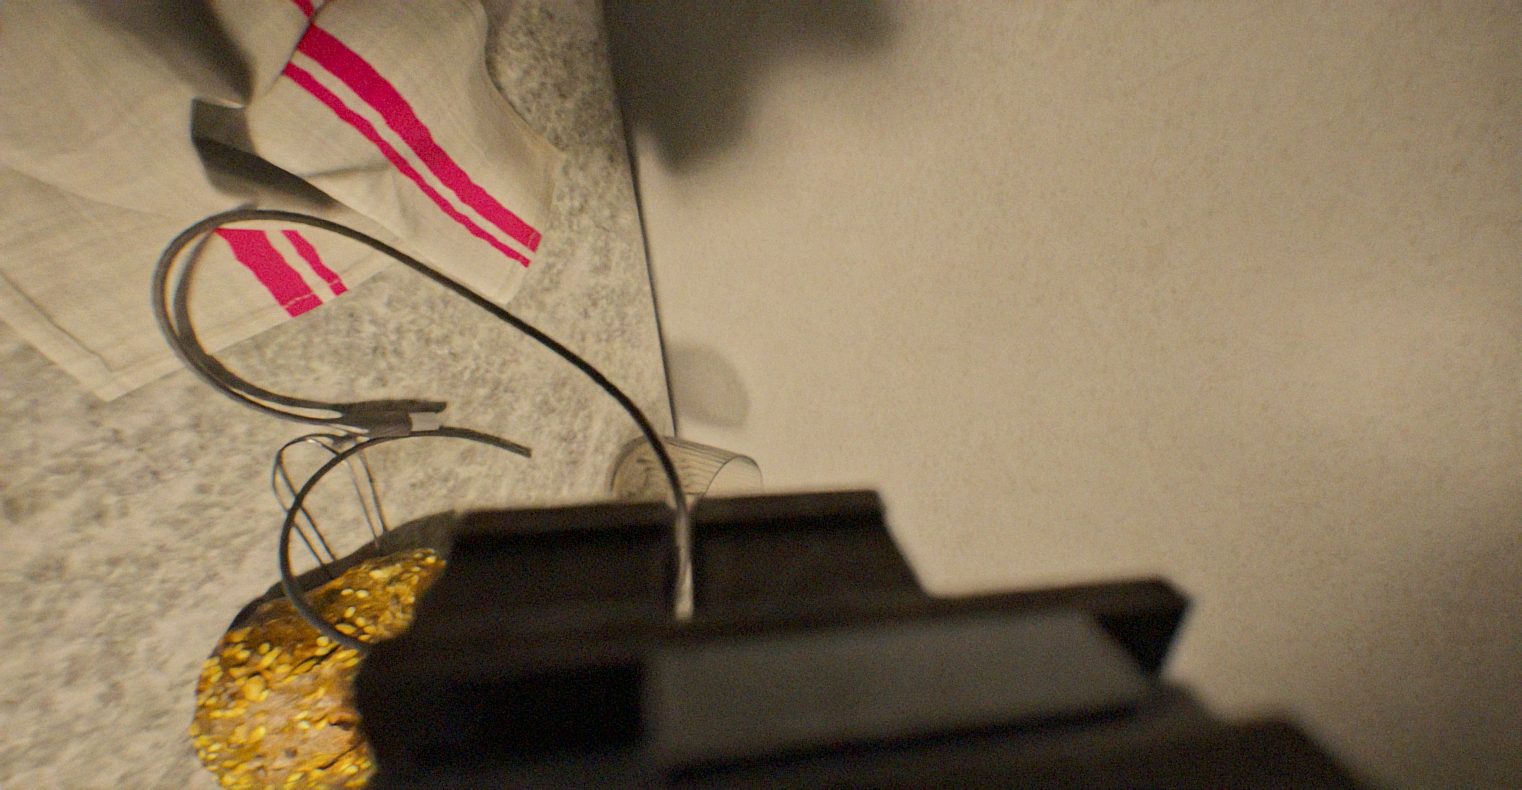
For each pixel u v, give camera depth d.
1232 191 0.227
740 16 0.328
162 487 0.181
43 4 0.121
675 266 0.433
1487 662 0.230
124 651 0.177
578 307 0.325
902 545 0.059
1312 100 0.205
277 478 0.207
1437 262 0.201
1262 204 0.223
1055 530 0.322
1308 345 0.229
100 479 0.169
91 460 0.167
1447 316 0.204
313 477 0.204
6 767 0.159
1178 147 0.232
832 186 0.331
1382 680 0.254
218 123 0.162
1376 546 0.239
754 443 0.449
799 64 0.317
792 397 0.407
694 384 0.468
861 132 0.309
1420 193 0.198
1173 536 0.286
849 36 0.295
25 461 0.156
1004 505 0.336
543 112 0.290
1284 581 0.263
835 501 0.064
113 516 0.172
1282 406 0.241
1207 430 0.261
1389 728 0.259
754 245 0.380
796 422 0.414
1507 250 0.191
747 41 0.331
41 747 0.164
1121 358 0.272
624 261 0.353
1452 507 0.221
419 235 0.221
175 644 0.188
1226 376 0.249
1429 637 0.239
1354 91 0.199
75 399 0.163
